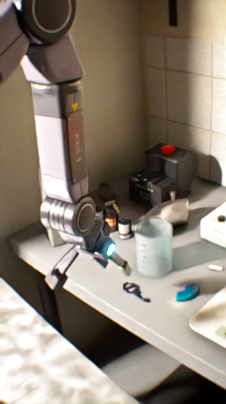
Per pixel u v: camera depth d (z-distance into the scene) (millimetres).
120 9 1125
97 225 649
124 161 1337
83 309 1419
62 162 554
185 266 929
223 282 874
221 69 1071
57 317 1182
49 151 557
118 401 618
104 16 1094
